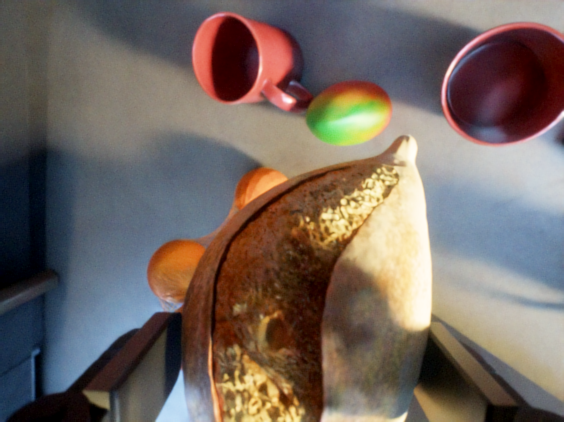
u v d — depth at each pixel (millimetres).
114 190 601
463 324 390
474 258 359
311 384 75
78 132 592
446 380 79
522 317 357
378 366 74
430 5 303
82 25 503
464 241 358
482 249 353
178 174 516
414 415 227
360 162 106
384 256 81
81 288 779
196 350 83
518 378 303
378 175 98
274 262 79
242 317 77
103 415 61
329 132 299
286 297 77
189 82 450
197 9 409
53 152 647
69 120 593
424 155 348
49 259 803
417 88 330
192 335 85
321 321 78
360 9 330
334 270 77
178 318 96
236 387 77
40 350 1031
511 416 64
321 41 356
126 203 598
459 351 81
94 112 556
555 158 299
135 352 75
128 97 510
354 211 86
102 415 61
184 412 755
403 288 81
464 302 380
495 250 347
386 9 320
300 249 80
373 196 90
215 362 80
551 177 305
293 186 97
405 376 78
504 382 76
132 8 452
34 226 729
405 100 338
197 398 82
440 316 399
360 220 85
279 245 81
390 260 82
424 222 97
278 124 411
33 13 507
